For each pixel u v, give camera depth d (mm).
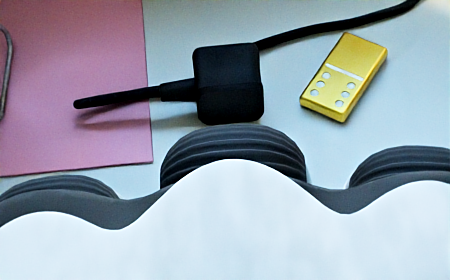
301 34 640
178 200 128
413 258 123
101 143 608
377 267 123
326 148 602
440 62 629
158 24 654
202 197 127
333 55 625
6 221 131
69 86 630
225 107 600
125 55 640
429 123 608
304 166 135
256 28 649
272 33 646
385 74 627
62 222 128
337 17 650
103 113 619
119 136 610
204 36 647
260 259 122
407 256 123
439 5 652
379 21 647
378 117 611
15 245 127
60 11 660
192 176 129
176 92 602
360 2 655
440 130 605
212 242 123
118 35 648
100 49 643
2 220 131
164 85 604
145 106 620
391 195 128
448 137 602
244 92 591
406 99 617
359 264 124
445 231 124
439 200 127
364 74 617
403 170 132
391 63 631
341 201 131
